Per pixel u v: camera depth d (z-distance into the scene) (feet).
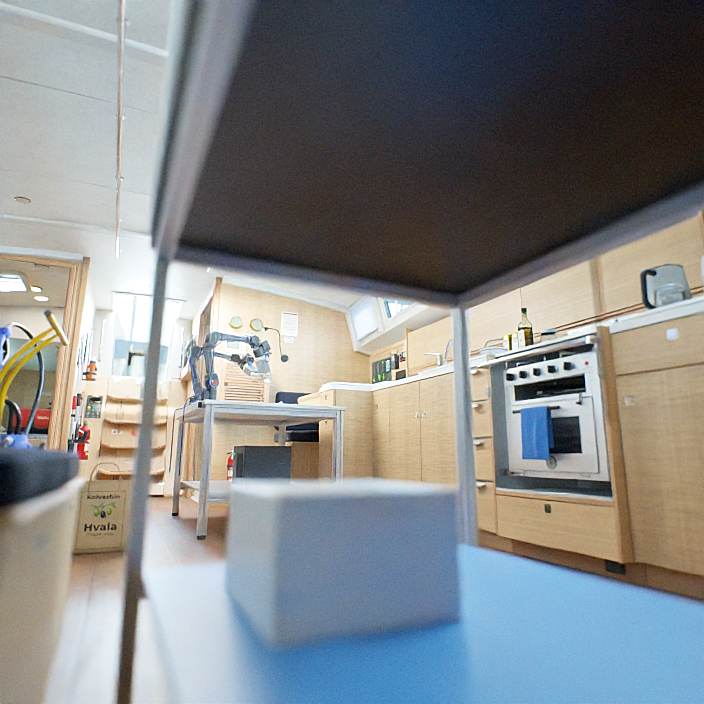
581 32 1.536
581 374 6.249
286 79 1.746
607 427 5.619
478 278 3.707
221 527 9.485
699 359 4.936
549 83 1.752
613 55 1.623
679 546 4.931
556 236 2.983
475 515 3.767
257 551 1.970
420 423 9.424
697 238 6.623
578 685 1.436
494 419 7.404
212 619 1.998
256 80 1.751
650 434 5.323
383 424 10.720
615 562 5.699
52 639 2.901
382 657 1.636
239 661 1.594
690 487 4.893
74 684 2.984
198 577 2.675
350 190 2.484
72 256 12.626
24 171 8.939
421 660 1.614
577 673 1.517
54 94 7.081
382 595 1.922
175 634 1.826
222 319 14.232
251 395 13.856
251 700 1.340
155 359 2.994
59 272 13.967
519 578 2.703
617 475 5.501
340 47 1.605
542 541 6.308
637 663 1.588
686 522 4.894
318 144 2.115
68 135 7.992
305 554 1.823
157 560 6.505
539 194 2.504
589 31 1.531
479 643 1.763
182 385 18.369
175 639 1.776
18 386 22.513
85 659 3.352
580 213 2.696
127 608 2.671
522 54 1.625
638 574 5.475
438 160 2.223
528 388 7.370
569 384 6.854
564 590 2.462
